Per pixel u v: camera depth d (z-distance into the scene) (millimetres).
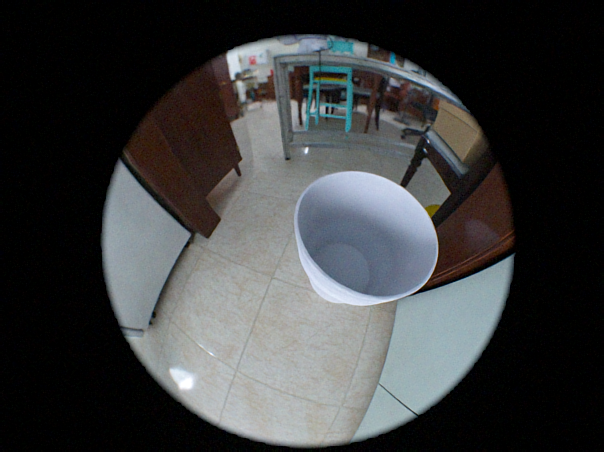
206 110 430
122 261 270
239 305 512
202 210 576
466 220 187
